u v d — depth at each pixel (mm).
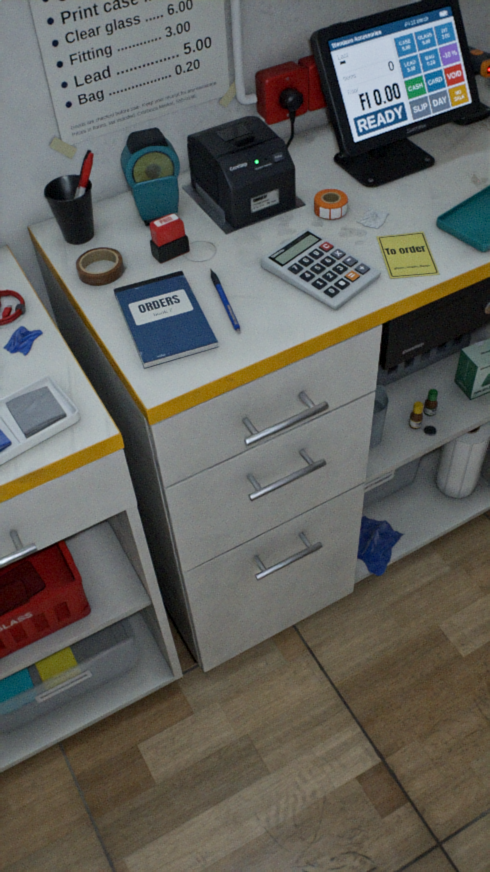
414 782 1603
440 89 1274
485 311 1293
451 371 1694
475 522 1993
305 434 1269
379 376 1633
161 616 1469
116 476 1106
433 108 1275
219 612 1533
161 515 1299
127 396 1126
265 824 1566
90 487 1094
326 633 1823
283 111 1368
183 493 1212
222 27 1249
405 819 1558
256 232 1276
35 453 1032
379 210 1299
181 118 1327
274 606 1637
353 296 1162
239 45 1267
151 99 1273
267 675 1765
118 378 1132
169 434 1102
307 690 1739
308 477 1362
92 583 1455
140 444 1195
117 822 1581
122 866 1527
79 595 1350
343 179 1361
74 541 1514
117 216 1323
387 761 1633
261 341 1115
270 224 1288
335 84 1204
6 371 1131
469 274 1197
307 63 1347
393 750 1646
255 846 1541
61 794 1620
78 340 1323
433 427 1596
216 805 1594
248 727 1693
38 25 1108
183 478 1186
